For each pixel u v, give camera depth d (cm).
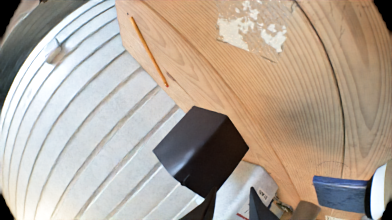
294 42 6.6
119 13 18.7
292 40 6.6
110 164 30.4
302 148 13.4
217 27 10.4
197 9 9.9
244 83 13.9
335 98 6.3
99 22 29.8
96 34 29.7
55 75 23.5
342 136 7.2
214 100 21.6
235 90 16.0
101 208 26.7
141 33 20.2
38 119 20.2
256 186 26.0
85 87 29.3
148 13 14.3
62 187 21.6
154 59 25.2
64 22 22.1
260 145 21.5
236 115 20.2
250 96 14.8
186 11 10.8
